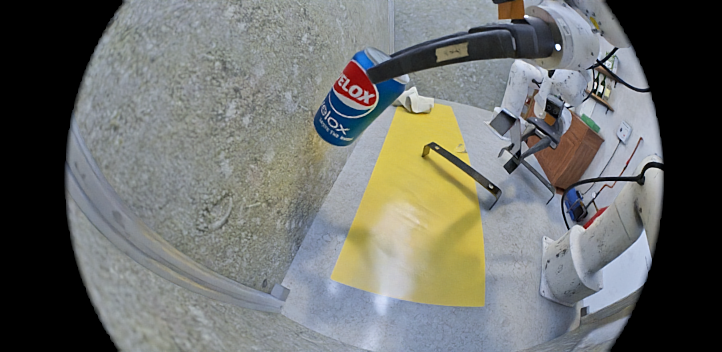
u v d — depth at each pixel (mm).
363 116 164
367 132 472
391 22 494
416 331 147
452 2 355
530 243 200
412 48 148
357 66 128
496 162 362
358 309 175
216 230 101
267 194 162
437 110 588
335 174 333
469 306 157
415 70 111
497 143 428
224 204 109
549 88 206
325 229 263
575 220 750
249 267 139
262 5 78
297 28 131
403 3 425
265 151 149
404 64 109
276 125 156
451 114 565
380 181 332
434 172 344
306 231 256
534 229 216
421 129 476
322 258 228
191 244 76
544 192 275
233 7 56
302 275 208
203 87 69
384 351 132
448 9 385
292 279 203
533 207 252
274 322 115
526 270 169
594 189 603
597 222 72
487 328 127
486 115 586
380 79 123
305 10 127
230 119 101
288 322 140
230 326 56
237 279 121
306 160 226
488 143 426
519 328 107
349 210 288
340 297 187
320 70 202
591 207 622
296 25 128
